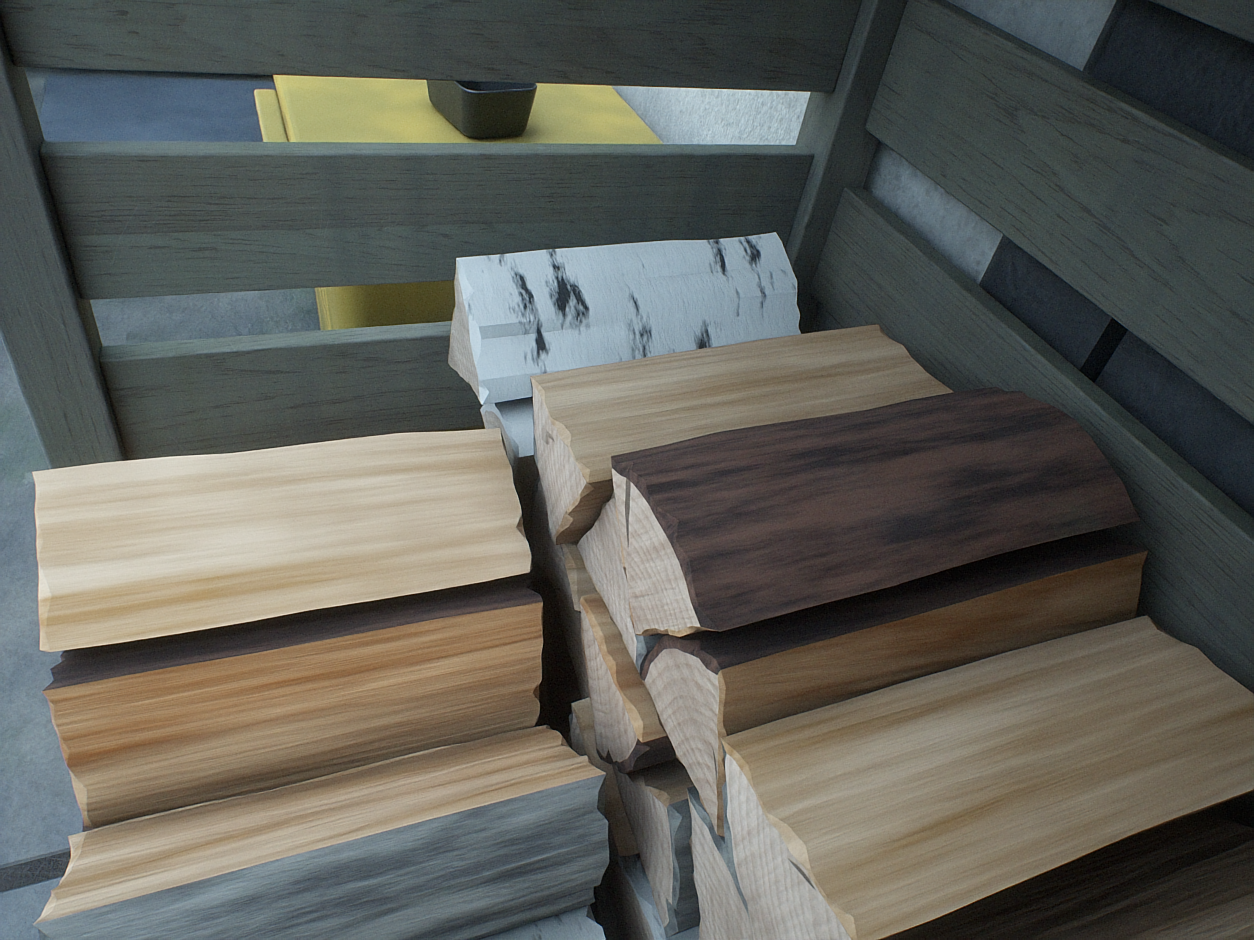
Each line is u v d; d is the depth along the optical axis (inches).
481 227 23.93
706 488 15.77
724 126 35.26
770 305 25.43
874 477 16.45
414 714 19.91
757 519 15.34
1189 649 16.90
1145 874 15.15
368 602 20.10
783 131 31.53
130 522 17.77
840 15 23.58
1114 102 18.27
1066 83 19.25
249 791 19.04
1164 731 15.02
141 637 16.94
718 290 24.78
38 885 27.26
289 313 51.78
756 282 25.24
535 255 23.50
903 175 26.13
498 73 21.33
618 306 23.76
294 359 24.57
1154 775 14.08
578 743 21.92
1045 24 20.99
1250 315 16.31
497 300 22.64
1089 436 18.20
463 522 20.14
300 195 21.57
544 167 23.42
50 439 22.91
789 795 13.66
